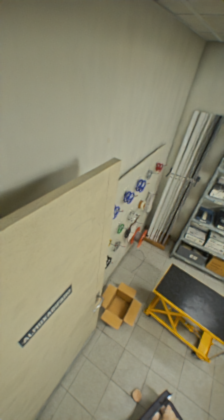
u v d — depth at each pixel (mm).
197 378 1852
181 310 1728
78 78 639
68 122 687
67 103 644
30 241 463
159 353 1982
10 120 502
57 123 644
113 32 687
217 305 1797
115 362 1889
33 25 451
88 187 580
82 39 586
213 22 1070
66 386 1720
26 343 703
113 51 730
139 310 2305
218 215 2374
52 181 749
